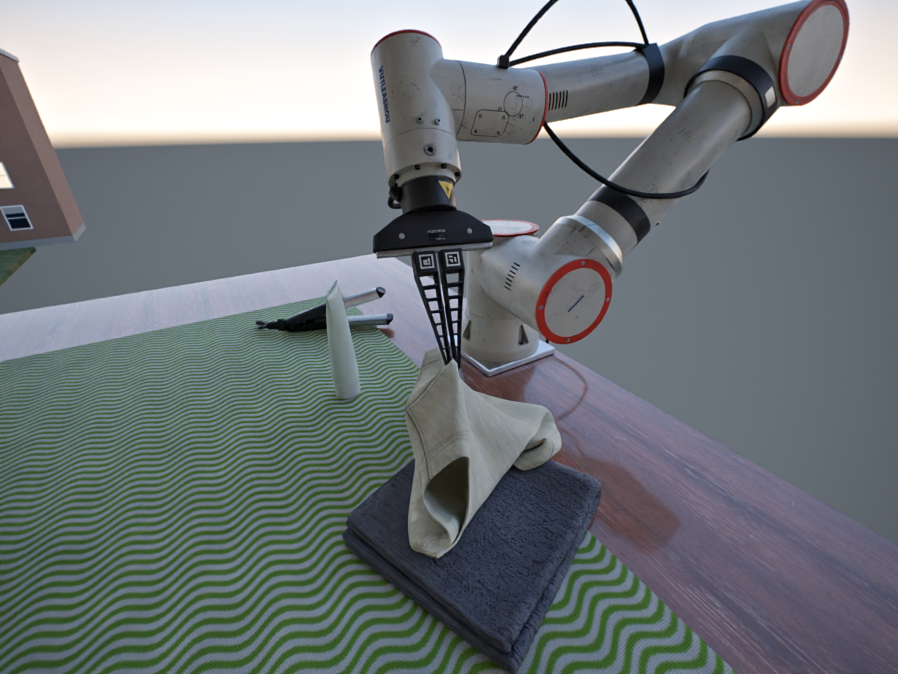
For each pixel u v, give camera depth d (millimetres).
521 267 545
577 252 516
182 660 317
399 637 330
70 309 956
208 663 315
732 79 513
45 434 558
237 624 340
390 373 687
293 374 687
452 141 419
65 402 624
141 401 624
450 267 426
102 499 458
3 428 570
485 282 629
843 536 407
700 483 470
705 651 319
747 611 346
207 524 427
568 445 528
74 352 766
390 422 572
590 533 412
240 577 376
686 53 599
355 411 595
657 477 478
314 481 478
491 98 436
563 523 397
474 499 394
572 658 315
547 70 563
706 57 572
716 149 528
